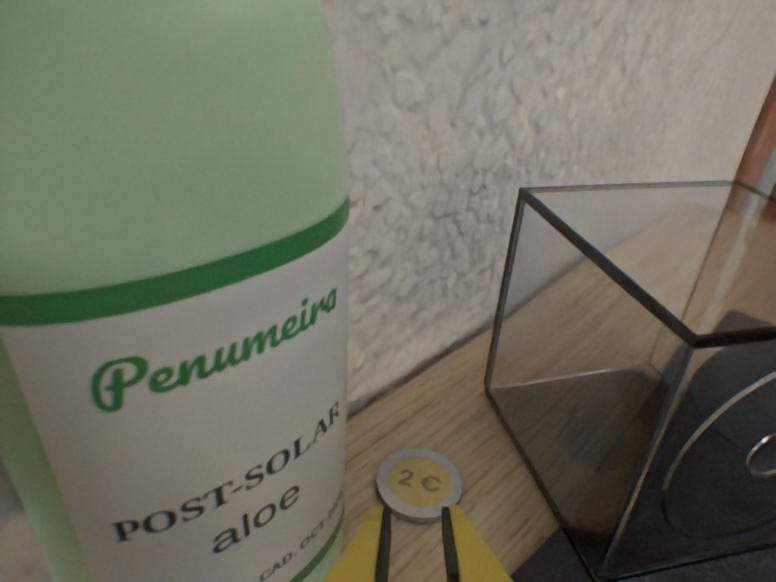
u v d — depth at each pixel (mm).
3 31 54
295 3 70
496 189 215
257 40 66
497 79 188
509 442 191
